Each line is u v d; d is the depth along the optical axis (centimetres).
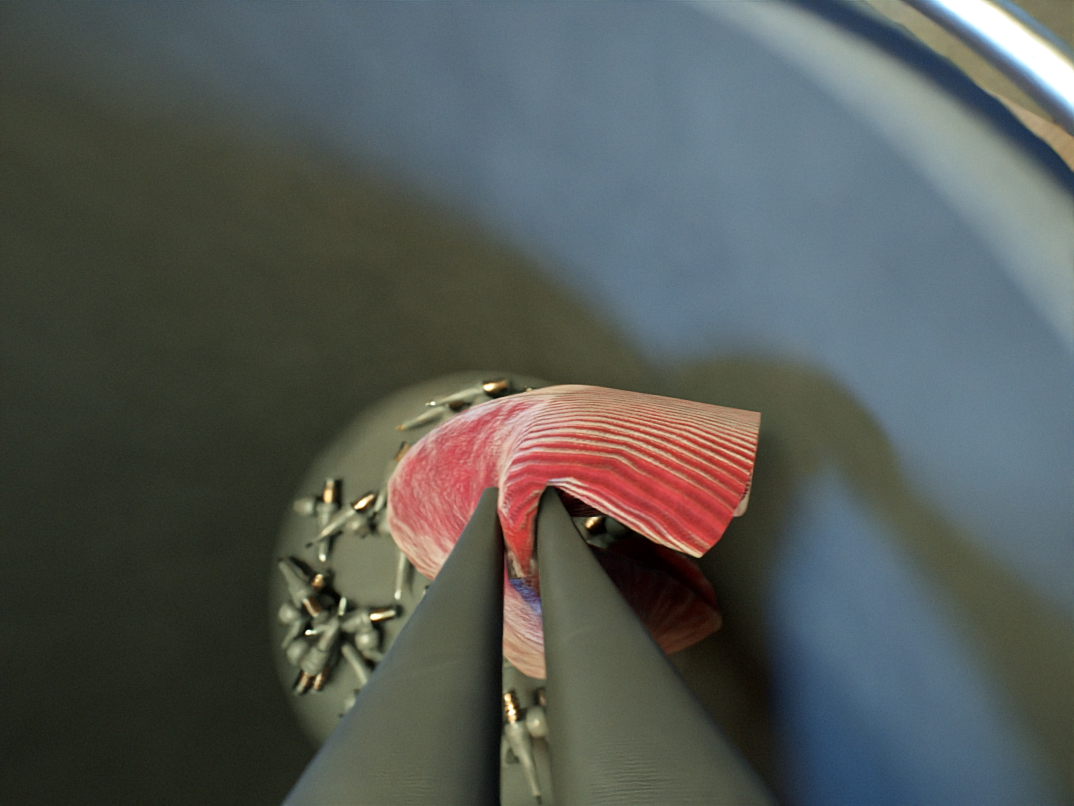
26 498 19.4
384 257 21.5
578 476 8.5
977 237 6.5
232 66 13.4
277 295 22.3
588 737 5.7
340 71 13.4
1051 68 5.4
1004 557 7.7
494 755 6.0
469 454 12.0
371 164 16.5
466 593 7.6
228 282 20.6
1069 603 6.8
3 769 17.7
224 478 27.7
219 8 12.0
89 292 17.8
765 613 18.2
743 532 19.6
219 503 27.9
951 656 9.1
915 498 9.5
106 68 12.9
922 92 6.6
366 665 31.4
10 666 18.9
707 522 8.4
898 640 10.7
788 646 16.2
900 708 10.6
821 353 10.8
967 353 7.4
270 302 22.5
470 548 8.5
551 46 10.6
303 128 15.3
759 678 18.3
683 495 8.4
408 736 5.8
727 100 8.9
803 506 14.1
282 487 31.9
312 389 29.1
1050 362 6.3
